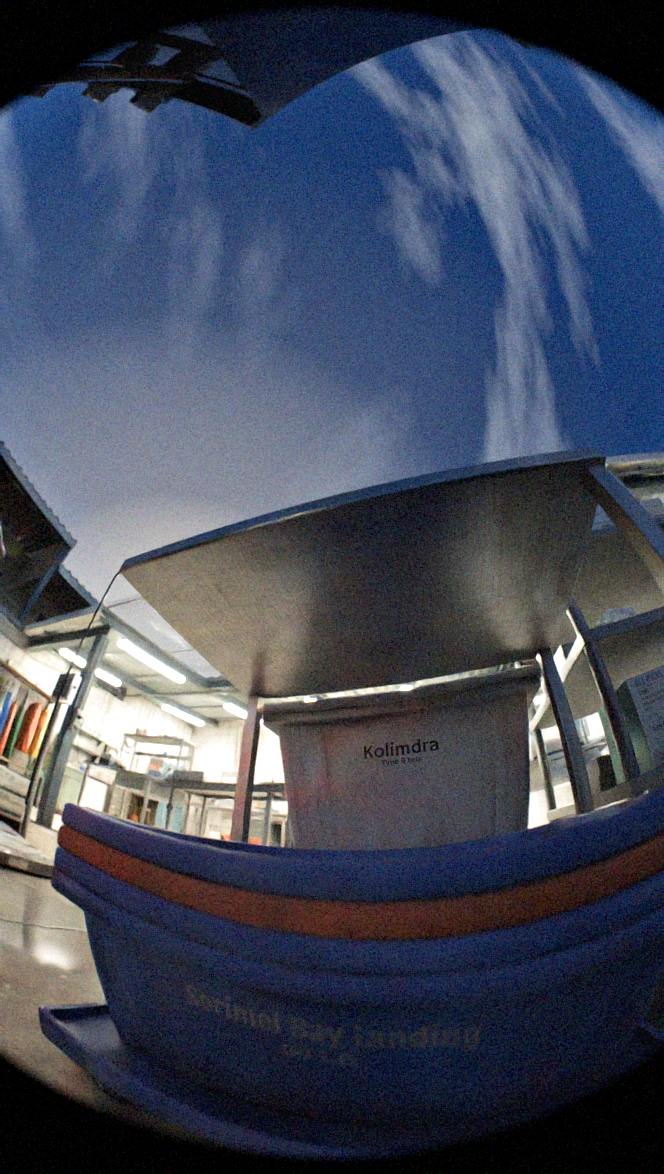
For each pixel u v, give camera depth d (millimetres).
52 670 4457
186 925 152
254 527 431
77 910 587
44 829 1765
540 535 418
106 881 181
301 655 653
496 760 619
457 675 5460
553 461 339
